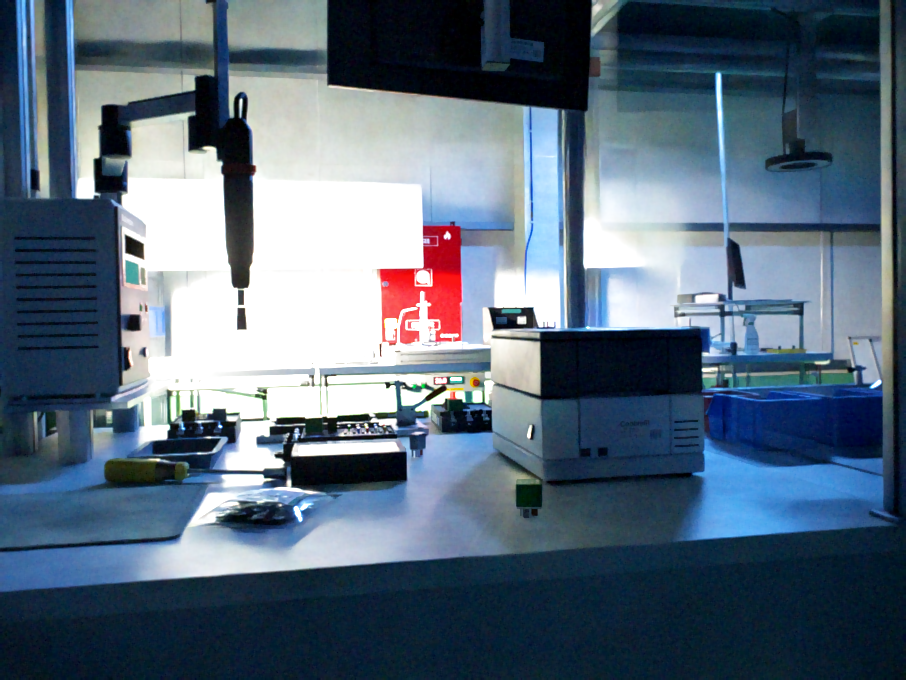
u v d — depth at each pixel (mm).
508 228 7084
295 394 6801
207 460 1073
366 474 977
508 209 7245
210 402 6672
